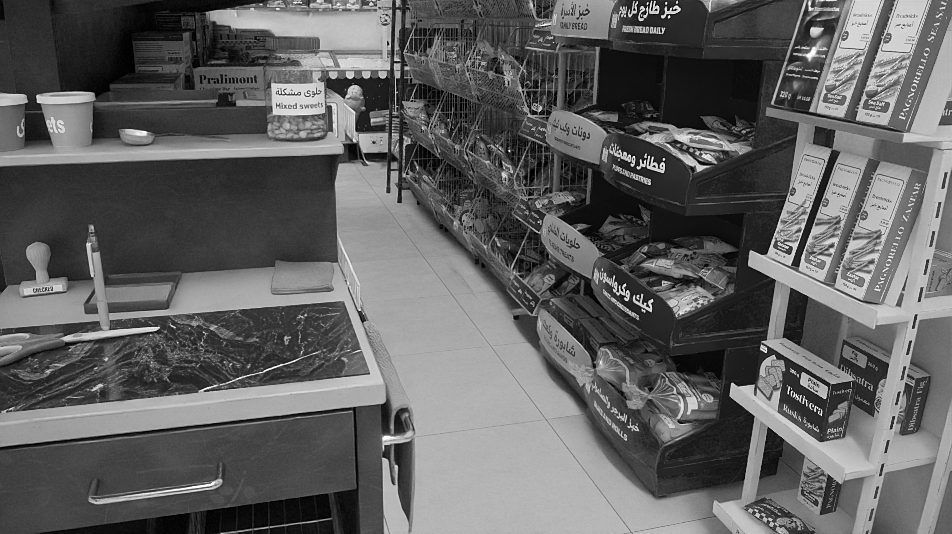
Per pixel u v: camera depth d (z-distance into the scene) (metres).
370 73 6.434
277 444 0.837
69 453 0.774
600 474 2.194
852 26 1.320
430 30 4.584
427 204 4.731
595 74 2.714
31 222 1.101
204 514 1.177
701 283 2.088
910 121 1.233
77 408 0.778
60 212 1.108
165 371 0.857
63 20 1.123
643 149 1.921
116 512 0.808
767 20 1.714
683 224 2.337
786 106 1.452
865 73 1.296
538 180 3.294
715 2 1.697
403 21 4.914
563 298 2.869
